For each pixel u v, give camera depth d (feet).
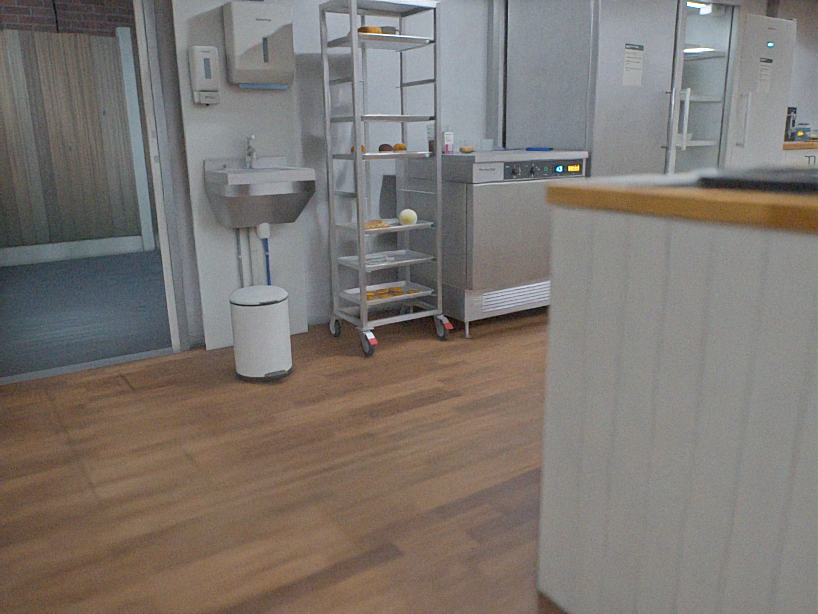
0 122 16.956
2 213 17.415
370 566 5.076
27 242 17.869
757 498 3.165
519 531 5.492
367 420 7.700
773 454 3.060
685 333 3.375
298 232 10.774
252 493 6.152
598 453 4.041
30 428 7.615
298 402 8.256
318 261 11.522
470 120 12.671
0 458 6.894
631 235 3.574
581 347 4.028
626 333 3.709
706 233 3.186
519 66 12.181
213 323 10.306
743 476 3.212
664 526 3.683
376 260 10.340
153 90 9.307
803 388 2.893
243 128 9.918
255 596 4.759
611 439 3.931
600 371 3.923
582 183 3.948
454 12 11.970
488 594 4.741
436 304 10.657
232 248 10.219
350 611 4.594
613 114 11.097
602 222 3.734
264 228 9.720
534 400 8.191
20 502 6.042
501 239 10.302
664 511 3.667
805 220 2.739
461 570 5.011
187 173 9.978
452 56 12.144
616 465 3.928
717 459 3.324
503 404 8.087
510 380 8.871
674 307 3.408
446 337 10.627
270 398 8.397
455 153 10.720
